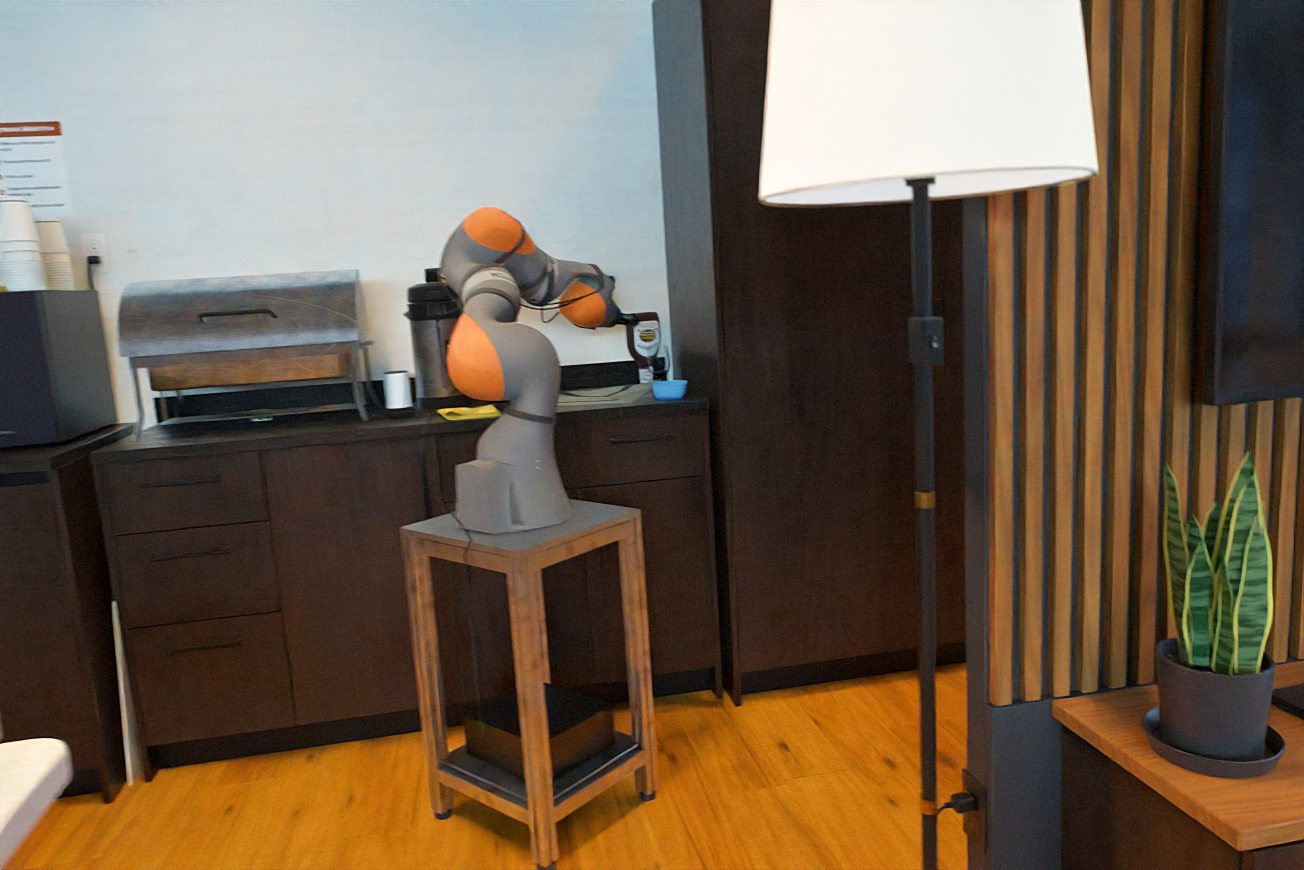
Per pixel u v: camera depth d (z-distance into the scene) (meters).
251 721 2.525
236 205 2.818
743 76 2.454
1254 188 1.299
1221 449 1.478
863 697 2.730
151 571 2.419
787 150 1.092
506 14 2.883
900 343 2.650
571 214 3.010
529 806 1.990
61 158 2.707
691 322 2.821
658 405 2.594
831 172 1.036
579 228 3.022
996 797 1.477
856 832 2.080
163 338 2.420
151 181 2.765
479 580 2.587
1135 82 1.341
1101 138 1.344
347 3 2.794
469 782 2.128
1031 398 1.384
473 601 2.592
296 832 2.219
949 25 0.973
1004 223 1.335
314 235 2.873
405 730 2.682
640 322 2.967
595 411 2.563
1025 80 0.984
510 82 2.915
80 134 2.711
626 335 2.992
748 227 2.517
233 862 2.115
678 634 2.723
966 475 1.464
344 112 2.837
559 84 2.944
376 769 2.491
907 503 2.728
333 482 2.473
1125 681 1.492
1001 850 1.494
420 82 2.865
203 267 2.827
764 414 2.604
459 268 2.259
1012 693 1.478
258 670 2.509
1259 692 1.212
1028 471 1.402
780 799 2.229
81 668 2.344
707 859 2.018
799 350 2.596
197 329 2.437
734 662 2.699
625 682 2.789
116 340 2.811
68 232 2.743
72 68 2.683
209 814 2.322
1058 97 1.004
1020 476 1.417
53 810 2.387
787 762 2.395
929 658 1.268
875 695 2.738
